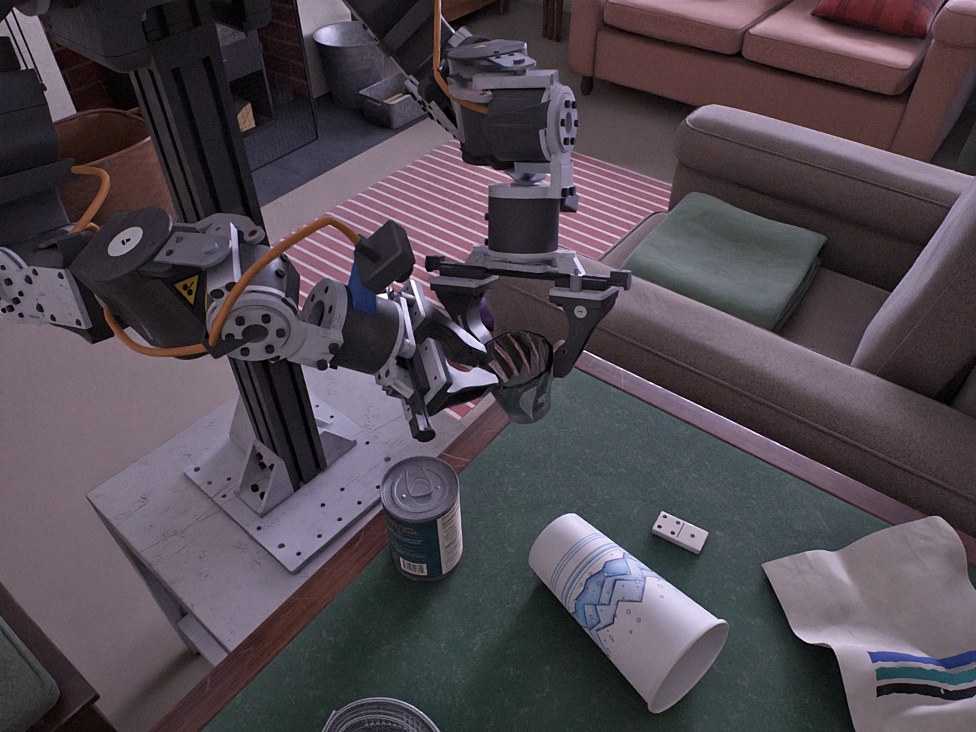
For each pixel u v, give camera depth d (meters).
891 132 2.354
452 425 1.099
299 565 0.917
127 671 1.303
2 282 0.538
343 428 1.083
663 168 2.622
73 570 1.453
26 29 2.091
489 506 0.718
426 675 0.596
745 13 2.547
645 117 2.927
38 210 0.548
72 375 1.864
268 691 0.587
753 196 1.509
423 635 0.621
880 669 0.563
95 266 0.461
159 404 1.787
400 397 0.523
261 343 0.450
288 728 0.566
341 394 1.148
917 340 0.932
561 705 0.578
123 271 0.447
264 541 0.942
